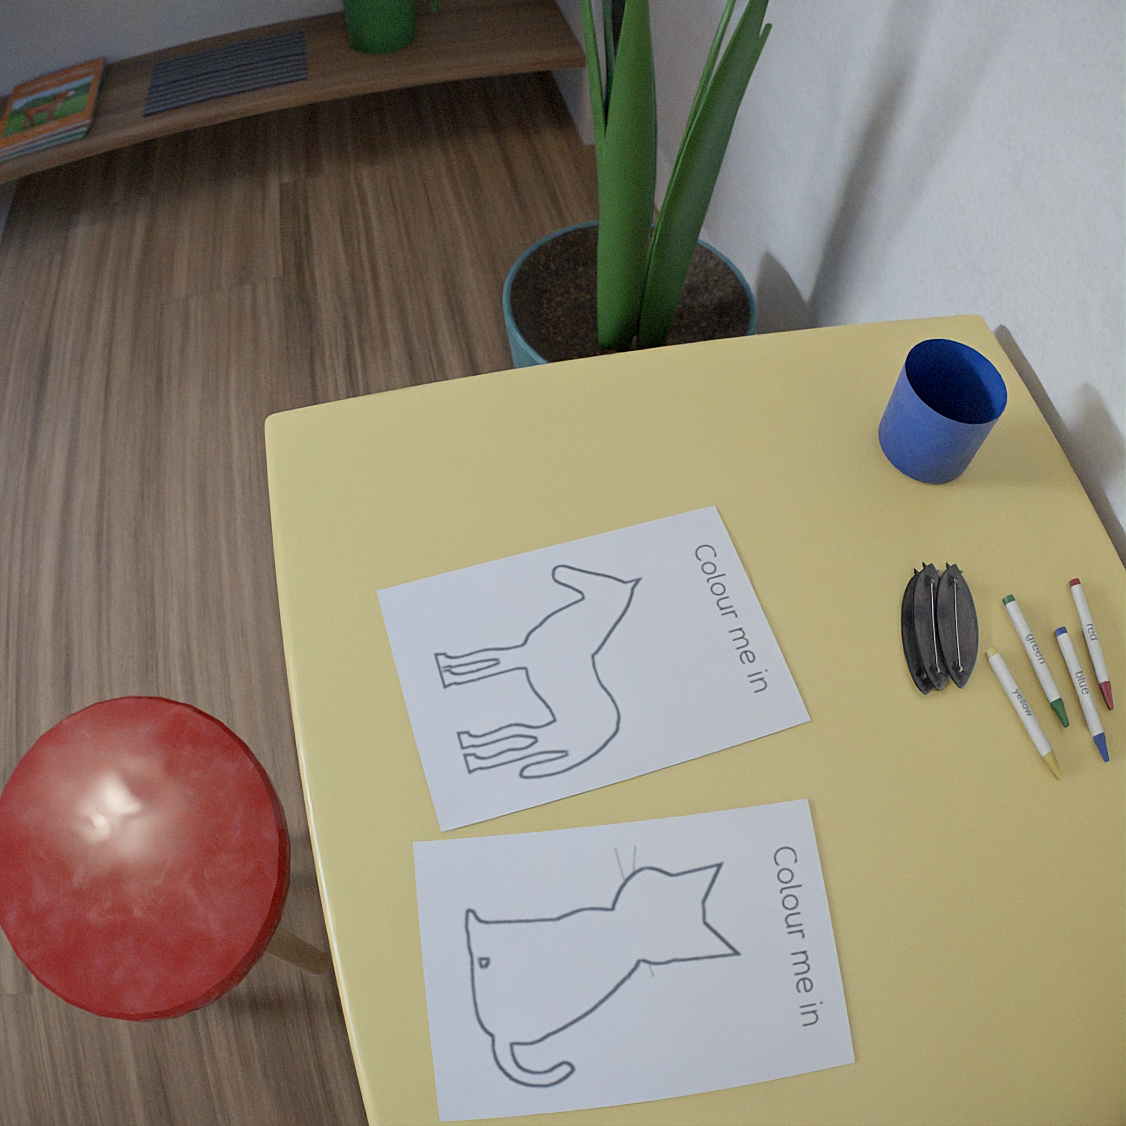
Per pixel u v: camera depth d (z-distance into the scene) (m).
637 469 0.602
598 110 0.805
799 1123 0.414
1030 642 0.545
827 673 0.539
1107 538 0.597
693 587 0.561
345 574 0.556
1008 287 0.686
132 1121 0.808
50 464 1.209
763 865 0.482
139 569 1.134
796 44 0.911
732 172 1.183
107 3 1.337
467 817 0.488
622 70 0.688
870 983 0.452
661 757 0.509
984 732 0.524
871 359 0.661
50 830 0.662
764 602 0.560
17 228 1.468
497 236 1.454
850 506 0.597
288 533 0.568
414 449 0.602
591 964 0.453
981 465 0.620
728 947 0.459
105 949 0.621
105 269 1.406
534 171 1.544
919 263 0.808
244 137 1.590
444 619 0.543
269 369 1.301
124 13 1.369
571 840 0.485
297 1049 0.870
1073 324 0.618
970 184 0.696
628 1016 0.440
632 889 0.473
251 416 1.259
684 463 0.606
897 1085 0.424
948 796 0.504
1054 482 0.617
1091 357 0.607
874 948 0.461
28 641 1.075
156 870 0.656
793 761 0.512
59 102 1.329
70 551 1.142
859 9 0.768
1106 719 0.530
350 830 0.482
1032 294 0.658
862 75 0.805
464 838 0.482
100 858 0.656
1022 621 0.552
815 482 0.604
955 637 0.549
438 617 0.544
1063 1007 0.442
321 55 1.431
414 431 0.609
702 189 0.815
